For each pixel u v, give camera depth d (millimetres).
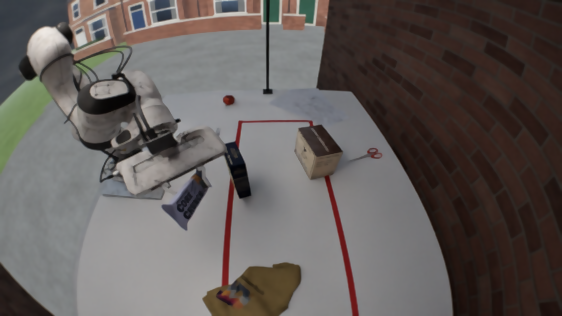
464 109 608
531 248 169
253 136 909
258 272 465
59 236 1048
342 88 2023
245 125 970
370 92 1442
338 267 488
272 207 642
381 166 786
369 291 423
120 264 437
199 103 1132
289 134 925
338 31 1908
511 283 175
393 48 1045
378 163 798
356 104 1165
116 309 305
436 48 688
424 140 892
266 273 466
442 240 690
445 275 411
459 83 608
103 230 514
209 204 641
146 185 293
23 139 2125
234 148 562
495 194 441
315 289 441
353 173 757
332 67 2269
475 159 564
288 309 397
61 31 224
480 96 507
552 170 165
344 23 1710
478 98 520
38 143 2035
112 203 604
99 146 312
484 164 514
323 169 698
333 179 734
